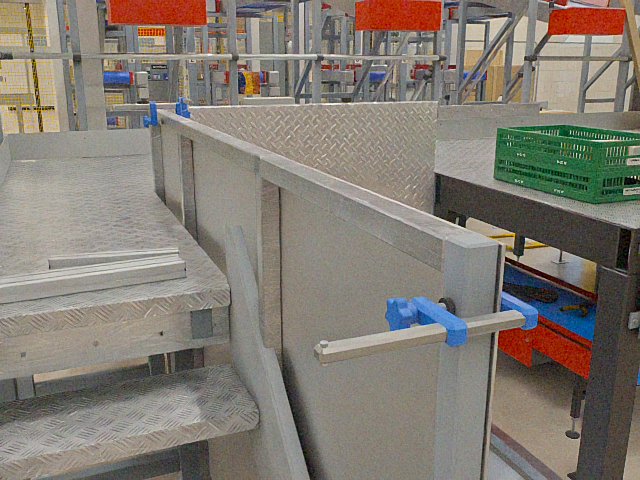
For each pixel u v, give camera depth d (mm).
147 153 3710
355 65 8457
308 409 1239
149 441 1299
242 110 2697
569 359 2720
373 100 5102
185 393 1446
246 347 1430
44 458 1223
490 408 685
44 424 1321
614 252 2165
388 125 2981
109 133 3602
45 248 1832
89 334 1434
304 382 1244
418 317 638
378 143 2985
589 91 15879
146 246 1853
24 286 1421
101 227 2067
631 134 2683
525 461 2588
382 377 920
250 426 1382
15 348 1380
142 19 3364
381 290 895
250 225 1489
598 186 2399
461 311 645
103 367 3377
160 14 3392
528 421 2873
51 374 3300
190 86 8036
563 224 2373
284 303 1311
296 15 4939
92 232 2006
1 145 2938
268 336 1334
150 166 3288
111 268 1526
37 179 2916
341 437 1093
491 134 4603
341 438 1093
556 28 4550
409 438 862
